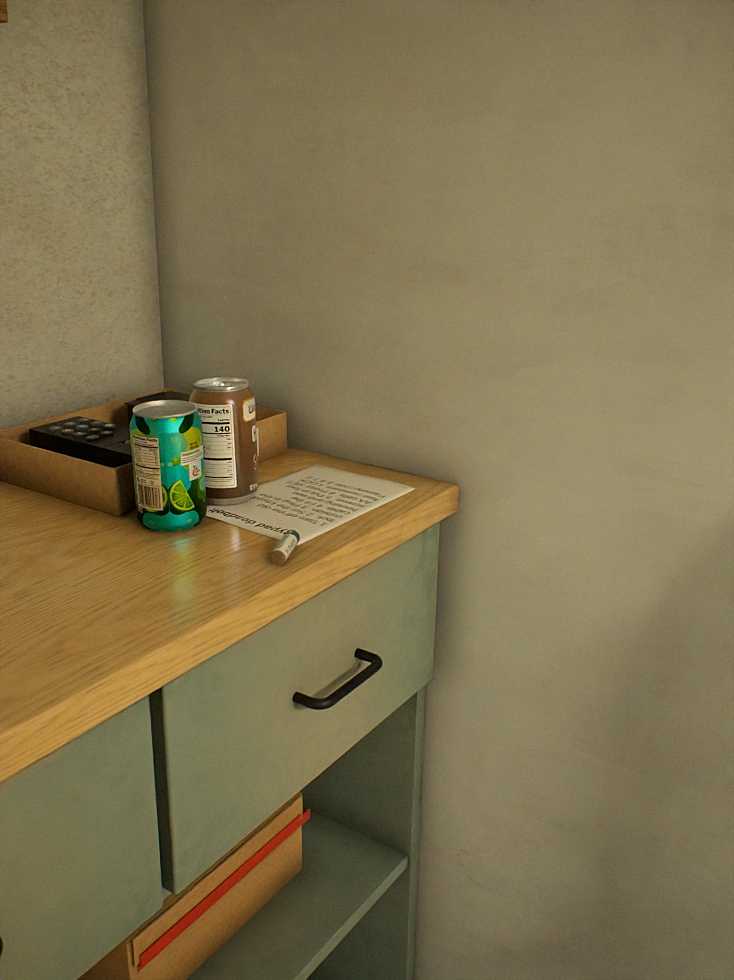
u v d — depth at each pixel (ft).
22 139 3.342
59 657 2.221
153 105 3.763
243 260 3.720
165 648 2.281
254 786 2.778
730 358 2.799
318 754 3.048
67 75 3.443
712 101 2.642
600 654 3.306
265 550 2.837
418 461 3.514
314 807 4.225
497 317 3.181
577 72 2.824
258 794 2.804
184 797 2.512
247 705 2.668
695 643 3.099
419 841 4.031
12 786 2.012
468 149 3.079
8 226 3.364
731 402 2.831
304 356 3.679
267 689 2.735
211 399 3.046
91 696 2.103
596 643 3.303
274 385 3.802
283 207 3.546
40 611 2.439
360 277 3.440
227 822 2.699
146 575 2.656
